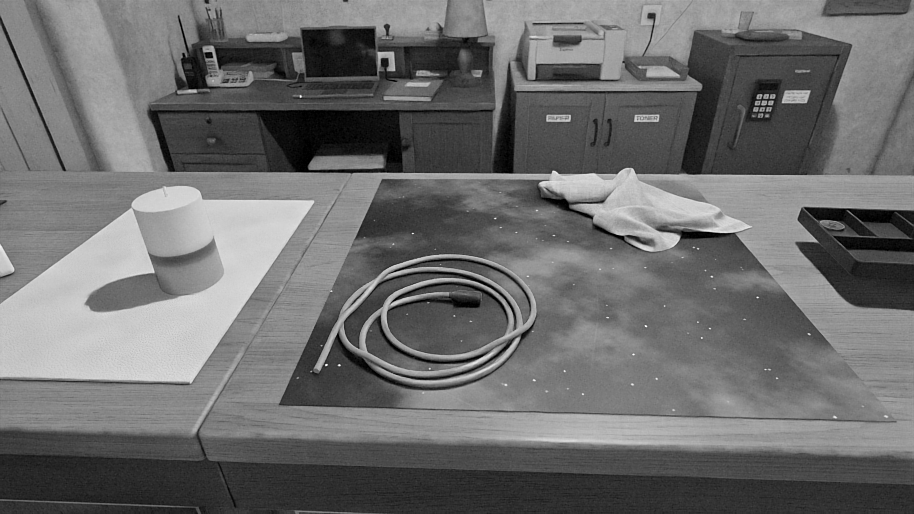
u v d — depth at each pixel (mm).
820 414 464
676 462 445
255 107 2088
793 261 689
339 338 564
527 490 496
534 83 2129
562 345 549
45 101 2038
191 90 2221
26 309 614
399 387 500
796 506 488
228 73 2375
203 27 2541
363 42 2261
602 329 571
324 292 642
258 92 2233
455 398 487
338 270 685
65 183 958
